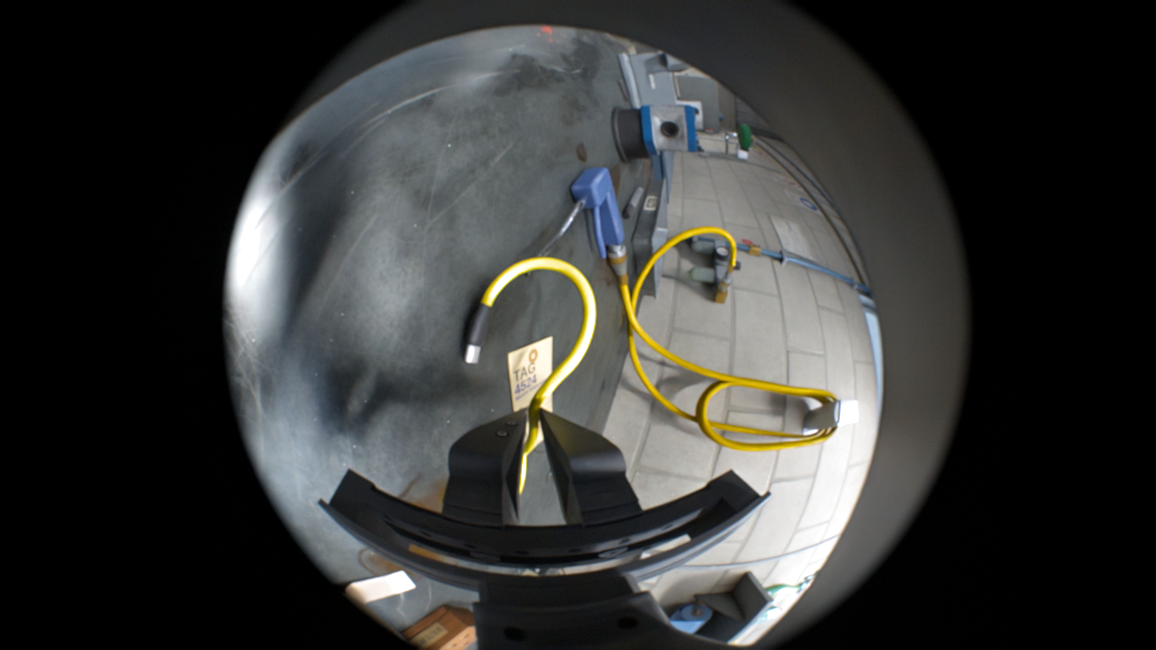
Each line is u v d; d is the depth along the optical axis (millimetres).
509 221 127
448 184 76
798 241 626
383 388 59
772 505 247
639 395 529
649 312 646
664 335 597
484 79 51
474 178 90
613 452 64
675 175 1095
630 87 251
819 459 249
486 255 117
